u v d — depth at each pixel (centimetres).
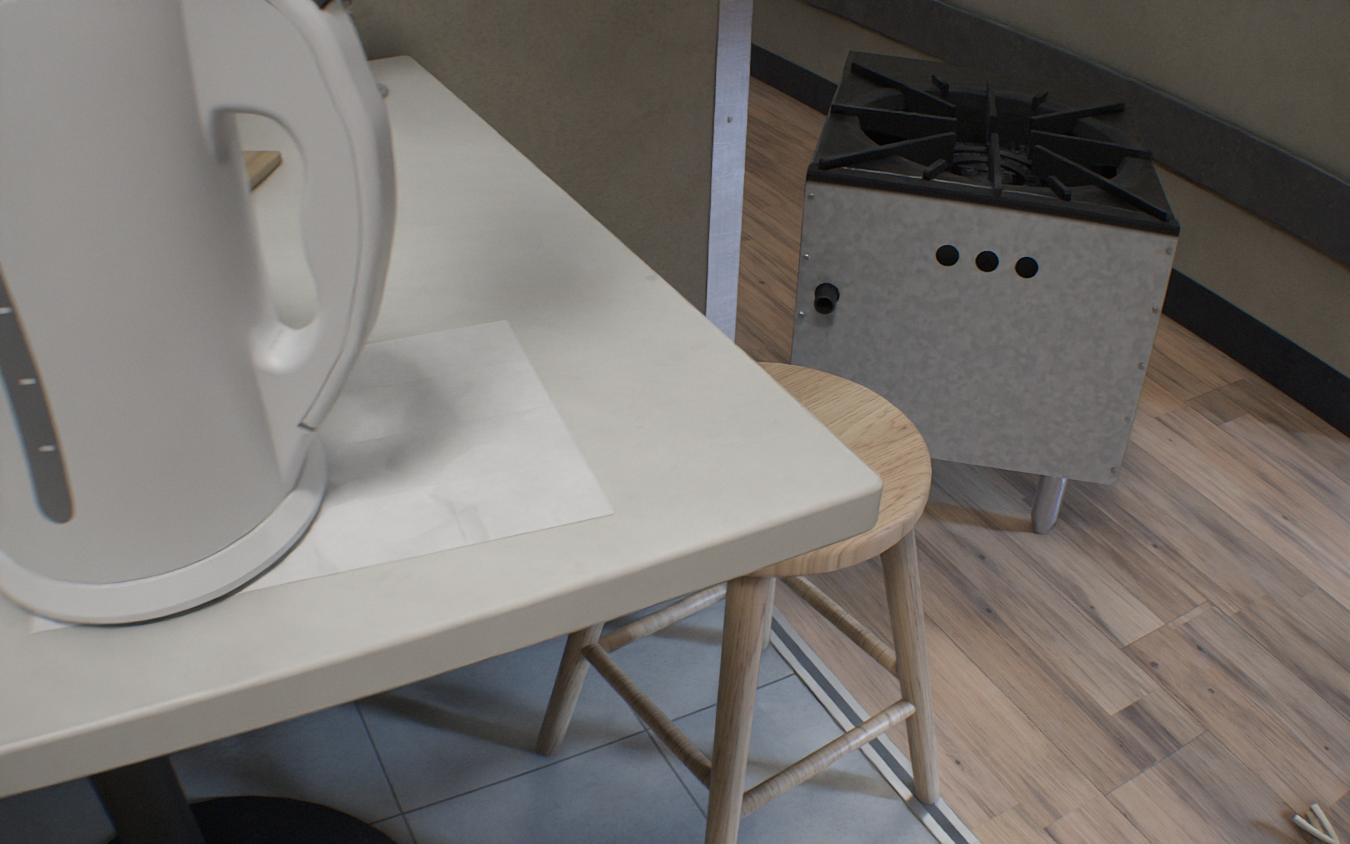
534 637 42.7
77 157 31.7
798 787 124.6
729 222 129.2
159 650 38.1
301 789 120.6
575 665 118.0
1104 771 125.8
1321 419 192.0
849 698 135.9
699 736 130.8
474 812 120.0
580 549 44.1
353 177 36.3
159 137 33.5
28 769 34.2
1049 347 139.7
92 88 31.2
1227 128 195.2
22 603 38.7
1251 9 183.7
